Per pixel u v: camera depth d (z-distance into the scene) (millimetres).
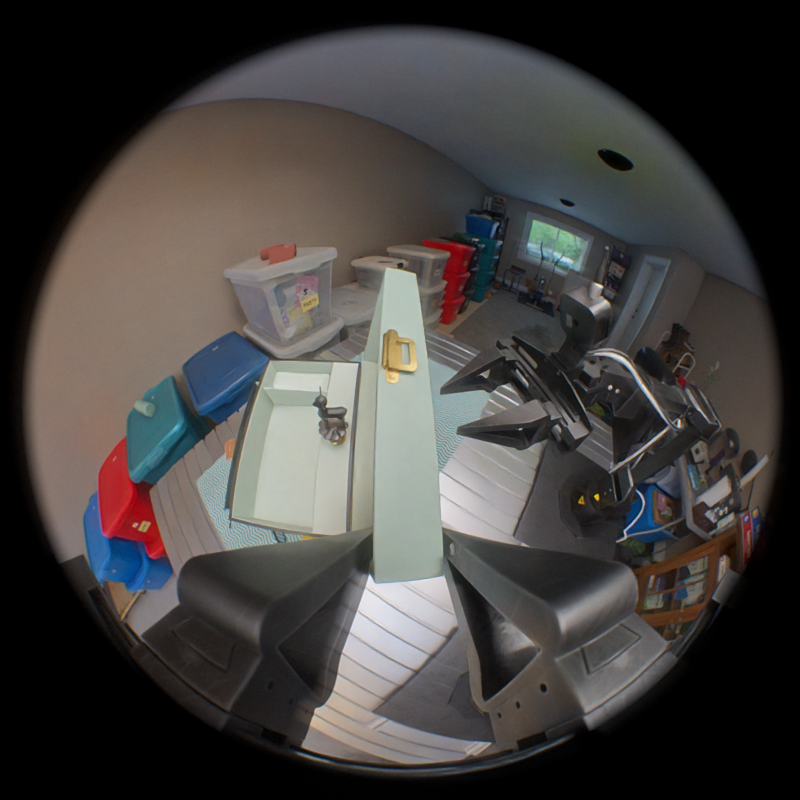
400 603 327
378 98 389
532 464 572
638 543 802
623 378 174
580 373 175
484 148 1088
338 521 160
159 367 728
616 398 193
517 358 212
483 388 230
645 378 172
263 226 883
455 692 138
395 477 73
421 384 96
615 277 2458
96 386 319
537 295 3613
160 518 318
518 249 3943
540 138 536
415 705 117
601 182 696
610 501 324
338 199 1160
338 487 175
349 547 51
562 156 652
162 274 514
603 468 512
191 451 503
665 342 1327
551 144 551
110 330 337
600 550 333
